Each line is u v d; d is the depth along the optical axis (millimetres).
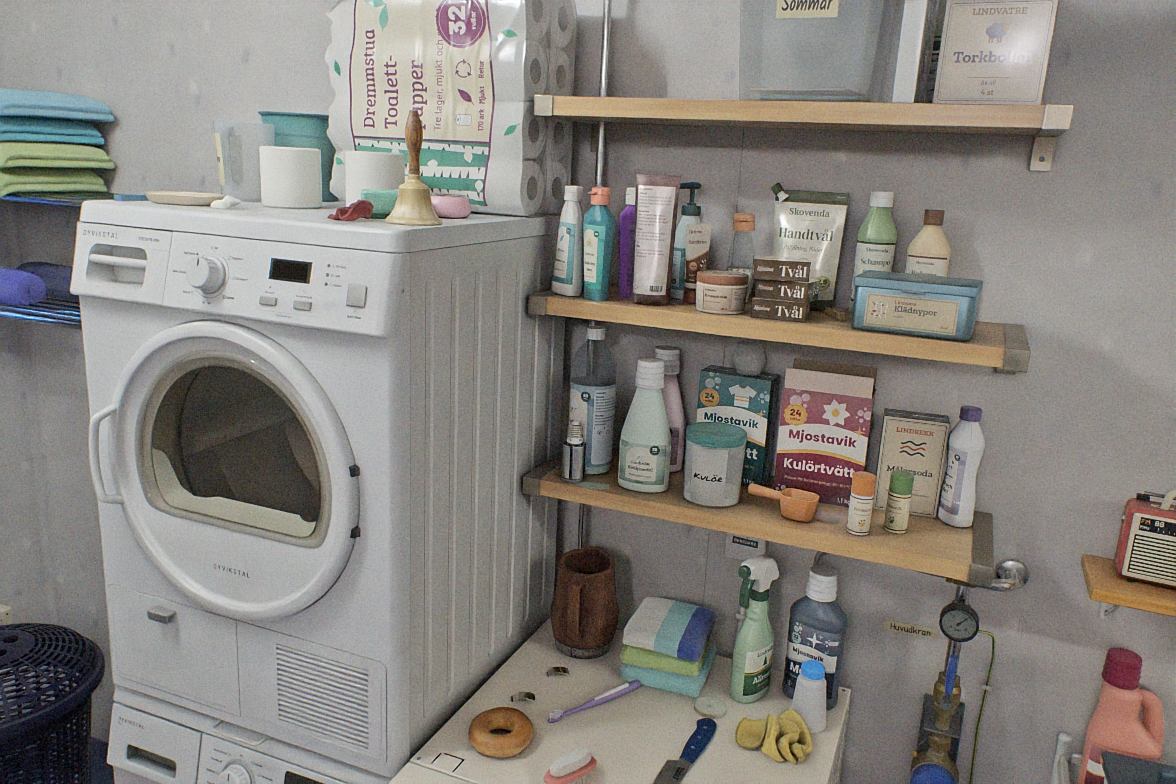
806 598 1581
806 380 1570
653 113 1436
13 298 2135
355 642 1378
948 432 1529
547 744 1463
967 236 1523
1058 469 1544
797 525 1504
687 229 1550
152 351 1389
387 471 1287
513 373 1589
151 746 1603
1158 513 1413
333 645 1397
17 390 2488
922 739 1731
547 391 1740
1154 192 1410
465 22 1510
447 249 1333
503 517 1632
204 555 1457
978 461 1504
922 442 1545
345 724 1420
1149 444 1484
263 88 2013
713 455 1537
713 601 1846
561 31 1594
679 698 1606
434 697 1487
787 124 1440
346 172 1504
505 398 1574
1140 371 1467
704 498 1561
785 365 1687
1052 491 1555
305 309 1264
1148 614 1537
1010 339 1373
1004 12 1245
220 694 1517
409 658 1394
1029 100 1254
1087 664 1591
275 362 1299
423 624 1421
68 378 2453
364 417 1283
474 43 1512
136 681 1593
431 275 1303
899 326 1371
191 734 1569
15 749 1955
